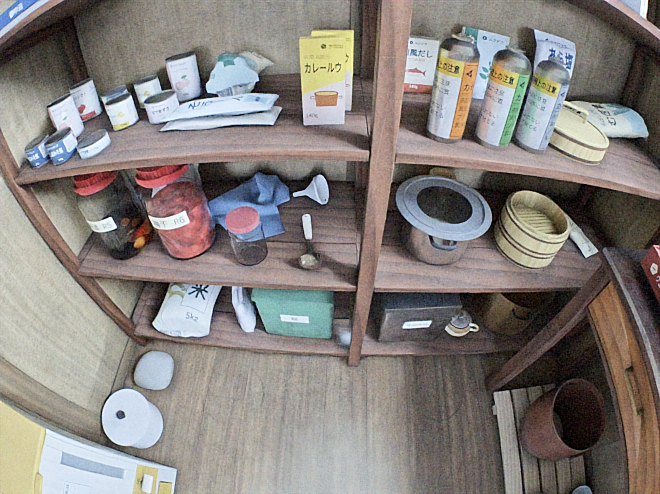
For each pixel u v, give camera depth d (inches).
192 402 43.30
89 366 36.54
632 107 27.34
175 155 20.52
